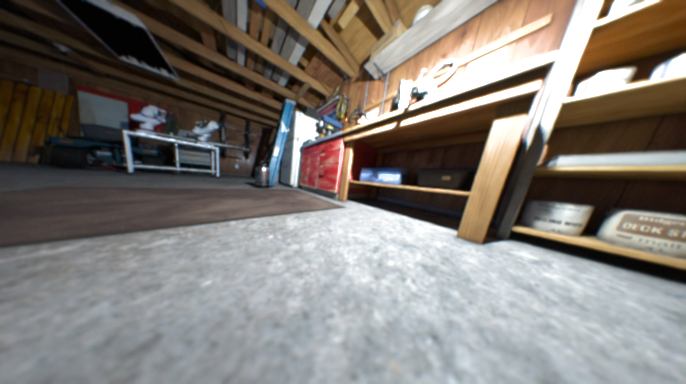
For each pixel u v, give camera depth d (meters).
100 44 2.038
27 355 0.145
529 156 0.594
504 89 0.485
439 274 0.343
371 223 0.710
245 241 0.416
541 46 0.770
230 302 0.222
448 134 1.005
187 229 0.459
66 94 2.583
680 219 0.416
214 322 0.191
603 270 0.441
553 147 0.739
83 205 0.579
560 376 0.168
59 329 0.168
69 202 0.600
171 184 1.397
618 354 0.198
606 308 0.283
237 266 0.306
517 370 0.169
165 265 0.289
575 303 0.288
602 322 0.249
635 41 0.519
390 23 1.388
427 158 1.232
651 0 0.419
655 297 0.332
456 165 1.067
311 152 1.761
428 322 0.219
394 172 1.011
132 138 2.342
